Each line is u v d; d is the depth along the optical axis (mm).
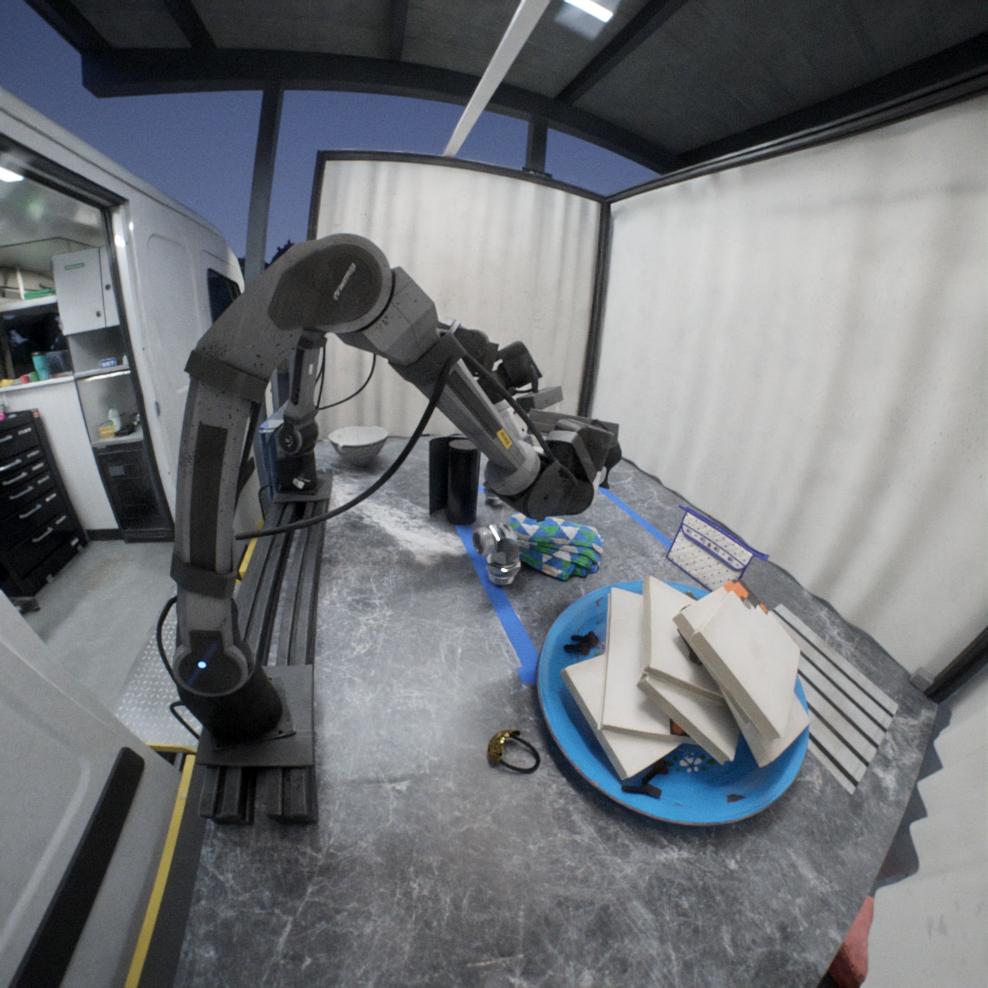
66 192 466
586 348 1308
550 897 164
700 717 261
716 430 815
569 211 1045
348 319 171
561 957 121
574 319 1245
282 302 145
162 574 1380
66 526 1218
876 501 416
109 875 290
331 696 347
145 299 889
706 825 189
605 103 1344
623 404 1193
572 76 1148
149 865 385
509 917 150
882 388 379
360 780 257
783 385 607
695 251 768
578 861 194
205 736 217
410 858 191
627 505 881
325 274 152
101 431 1248
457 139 700
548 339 1243
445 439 734
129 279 793
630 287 1062
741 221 587
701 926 127
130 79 607
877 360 382
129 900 298
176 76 683
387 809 234
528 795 262
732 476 786
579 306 1226
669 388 981
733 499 787
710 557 577
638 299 1034
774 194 480
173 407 1185
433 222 950
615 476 1055
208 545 177
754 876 151
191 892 119
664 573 623
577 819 234
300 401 623
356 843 195
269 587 445
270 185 1181
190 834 156
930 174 211
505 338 1213
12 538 839
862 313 390
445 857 196
